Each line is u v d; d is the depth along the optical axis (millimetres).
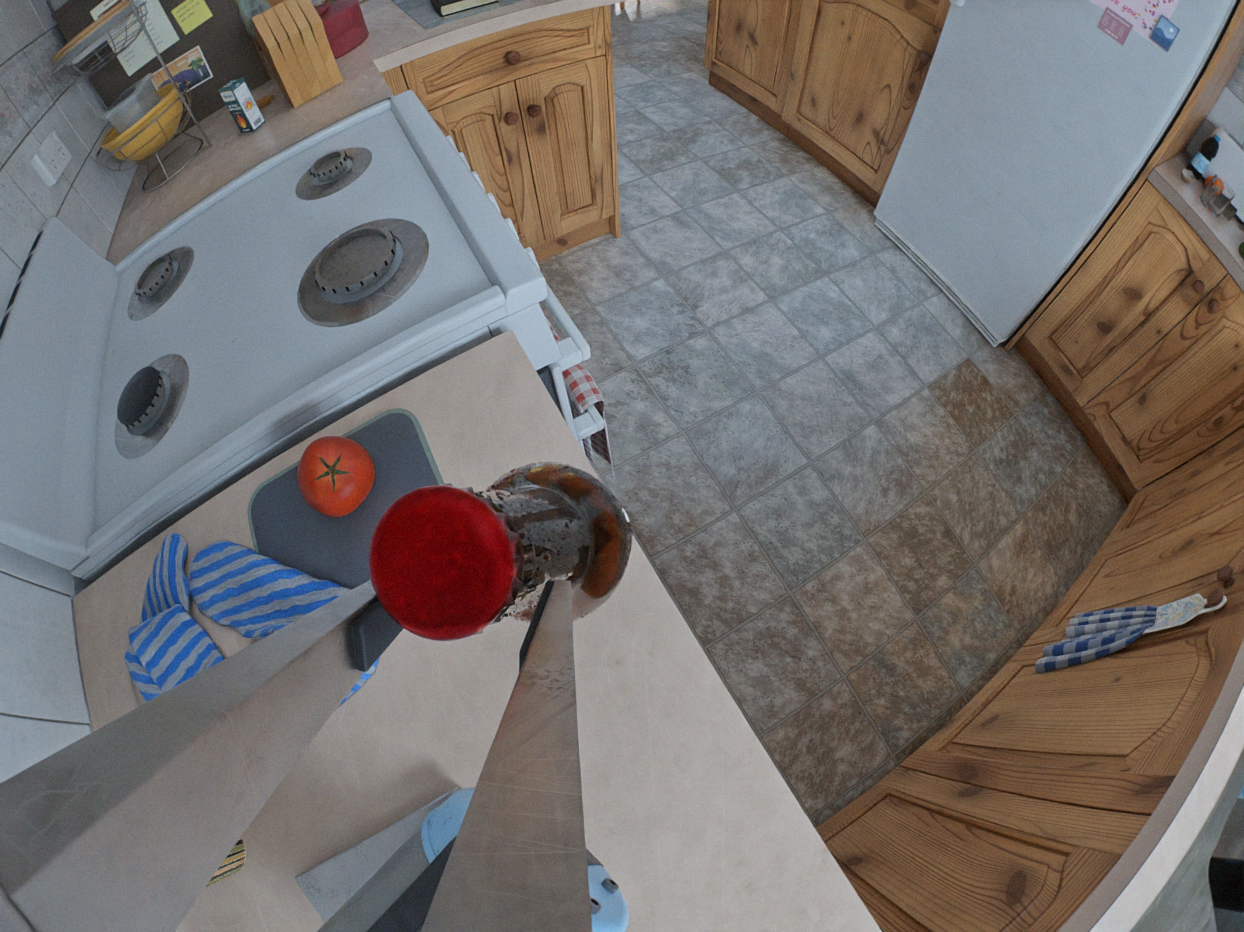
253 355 457
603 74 1142
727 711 332
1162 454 1006
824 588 1214
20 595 281
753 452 1373
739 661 1152
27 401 327
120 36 509
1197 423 858
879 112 1433
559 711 60
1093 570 1002
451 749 324
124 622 355
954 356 1490
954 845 521
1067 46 681
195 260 541
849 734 1059
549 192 1412
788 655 1151
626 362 1503
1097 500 1254
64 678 298
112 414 441
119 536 377
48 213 442
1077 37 640
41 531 303
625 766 318
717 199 1804
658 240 1713
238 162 679
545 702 62
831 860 278
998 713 803
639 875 283
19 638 258
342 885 261
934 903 426
